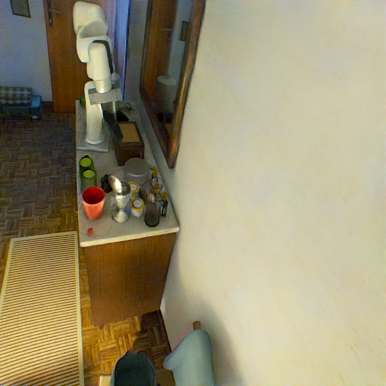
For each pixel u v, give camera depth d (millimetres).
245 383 802
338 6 434
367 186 411
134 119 1827
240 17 711
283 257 618
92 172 1214
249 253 752
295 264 581
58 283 1743
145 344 1642
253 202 721
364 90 404
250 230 741
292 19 536
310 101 512
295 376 589
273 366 666
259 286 714
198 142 1028
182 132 1178
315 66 492
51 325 1542
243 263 784
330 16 450
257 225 710
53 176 2443
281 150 604
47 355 1424
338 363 477
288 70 562
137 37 1935
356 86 417
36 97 3036
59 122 3090
